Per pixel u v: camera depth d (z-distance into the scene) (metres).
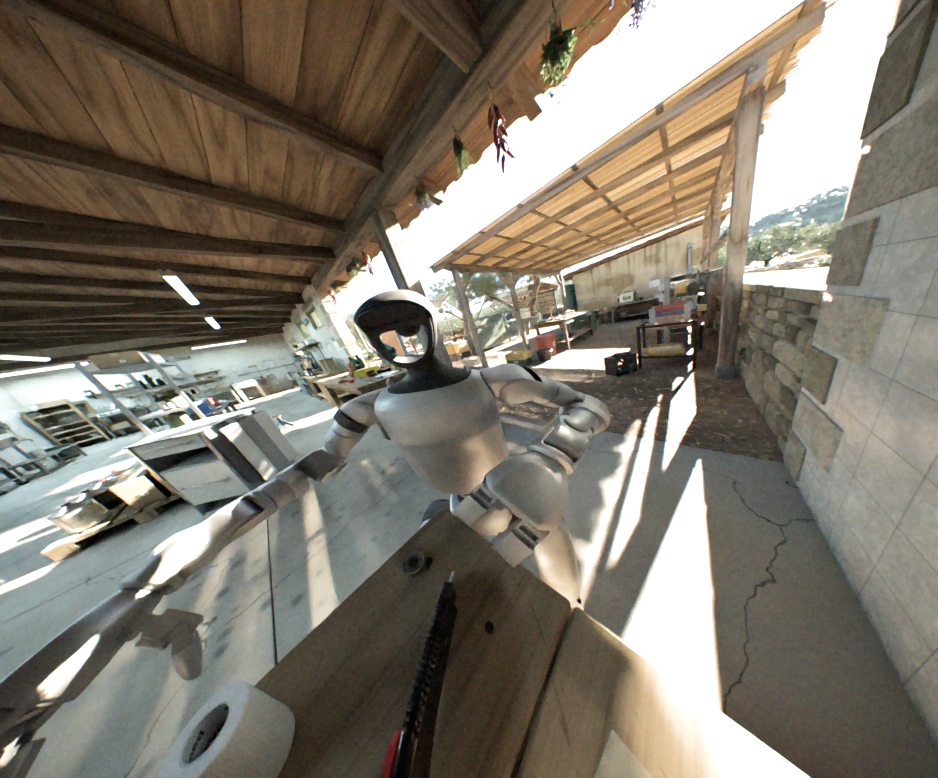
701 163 2.208
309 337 5.433
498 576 0.248
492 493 0.226
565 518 0.993
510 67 0.968
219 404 5.125
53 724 0.685
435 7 0.752
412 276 2.003
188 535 0.268
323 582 0.940
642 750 0.138
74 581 1.238
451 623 0.209
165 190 1.465
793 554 0.711
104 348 5.753
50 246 1.449
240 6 0.834
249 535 1.302
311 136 1.236
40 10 0.725
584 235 3.592
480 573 0.254
